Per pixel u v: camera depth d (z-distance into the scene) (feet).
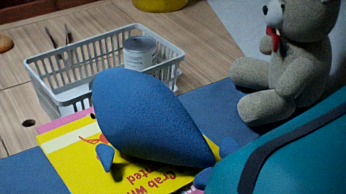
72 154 2.055
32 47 3.912
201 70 3.486
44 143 2.128
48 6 4.462
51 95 2.653
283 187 1.150
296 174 1.161
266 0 3.506
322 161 1.190
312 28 2.025
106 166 1.848
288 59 2.214
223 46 3.790
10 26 4.282
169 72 2.986
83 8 4.566
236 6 3.977
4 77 3.517
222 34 3.972
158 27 4.138
